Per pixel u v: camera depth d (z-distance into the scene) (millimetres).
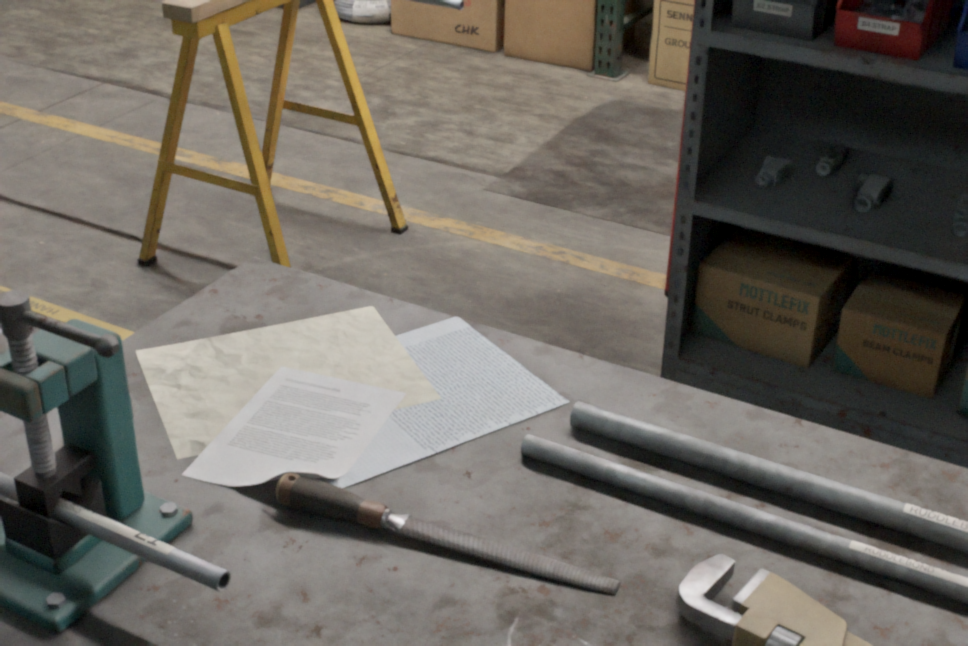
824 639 1058
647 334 3251
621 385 1434
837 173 2869
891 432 2747
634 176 4060
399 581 1159
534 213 3829
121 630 1100
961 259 2528
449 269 3528
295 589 1148
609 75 4792
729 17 2632
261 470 1293
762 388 2858
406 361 1468
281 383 1425
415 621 1116
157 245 3627
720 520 1227
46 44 5074
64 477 1126
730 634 1084
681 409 1395
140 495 1206
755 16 2537
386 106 4541
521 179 4030
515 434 1353
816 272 2901
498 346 1500
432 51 5040
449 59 4964
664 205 3885
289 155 4169
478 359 1474
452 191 3952
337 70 4846
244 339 1505
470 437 1345
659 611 1130
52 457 1119
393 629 1107
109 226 3725
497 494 1267
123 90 4651
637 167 4119
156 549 1089
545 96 4643
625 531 1221
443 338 1513
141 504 1212
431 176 4043
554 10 4822
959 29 2352
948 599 1145
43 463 1115
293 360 1467
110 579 1134
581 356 1484
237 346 1492
